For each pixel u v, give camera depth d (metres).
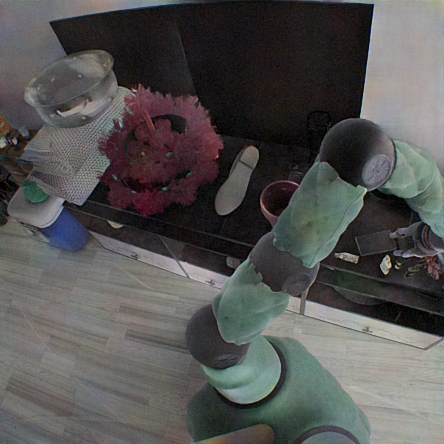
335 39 0.861
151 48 1.156
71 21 1.163
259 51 1.004
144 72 1.278
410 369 1.258
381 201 1.026
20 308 1.830
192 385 1.421
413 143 1.066
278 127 1.259
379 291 1.007
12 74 1.663
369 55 0.874
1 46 1.478
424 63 0.815
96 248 1.966
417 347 1.260
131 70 1.294
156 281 1.760
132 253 1.723
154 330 1.606
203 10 0.945
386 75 0.904
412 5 0.705
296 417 0.587
